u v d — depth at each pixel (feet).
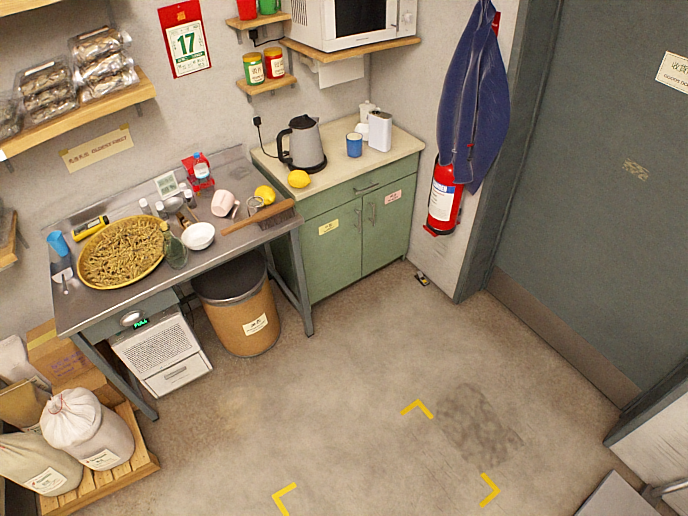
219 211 5.053
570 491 4.863
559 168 5.088
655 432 4.345
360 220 6.335
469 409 5.989
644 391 5.070
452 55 4.952
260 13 4.692
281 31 5.272
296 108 6.253
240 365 6.692
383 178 6.265
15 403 4.389
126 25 4.022
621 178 4.308
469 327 7.103
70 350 4.995
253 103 5.756
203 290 5.703
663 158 3.704
